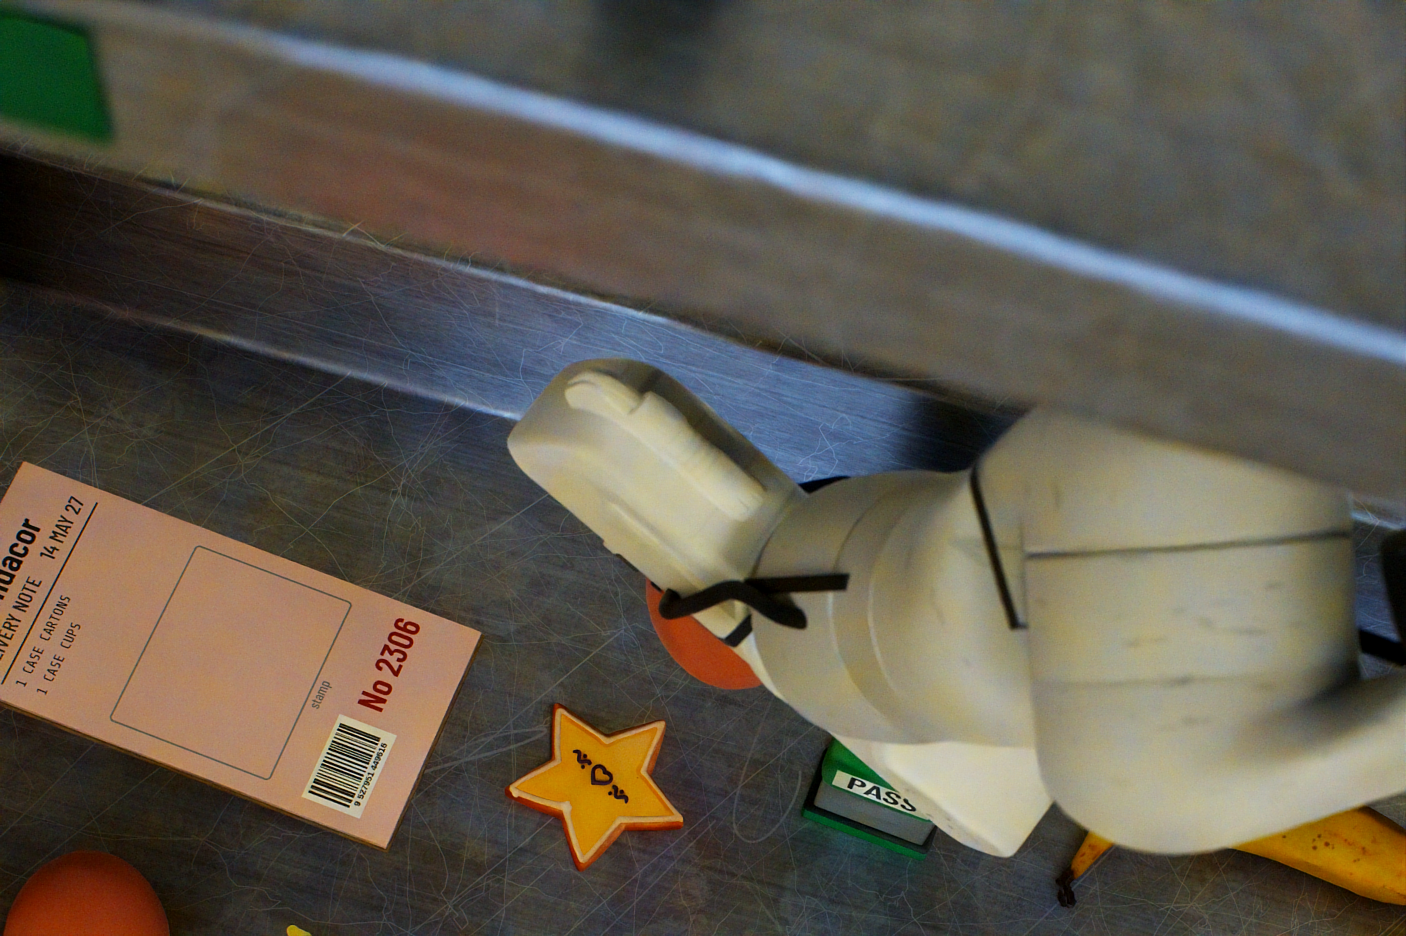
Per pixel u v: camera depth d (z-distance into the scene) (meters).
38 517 0.869
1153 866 0.889
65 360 0.899
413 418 0.911
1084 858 0.869
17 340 0.899
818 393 0.849
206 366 0.906
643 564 0.683
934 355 0.250
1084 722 0.457
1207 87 0.236
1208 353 0.237
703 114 0.226
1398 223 0.234
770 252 0.239
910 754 0.658
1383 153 0.237
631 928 0.851
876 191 0.227
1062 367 0.246
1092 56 0.236
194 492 0.887
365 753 0.854
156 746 0.844
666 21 0.230
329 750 0.853
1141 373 0.244
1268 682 0.445
